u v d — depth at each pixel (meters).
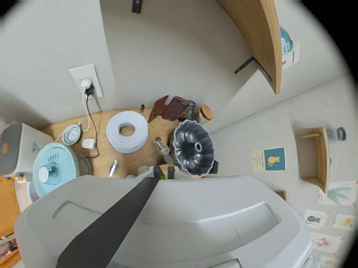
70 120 0.233
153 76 0.199
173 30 0.064
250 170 0.632
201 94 0.308
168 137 0.384
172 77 0.212
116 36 0.060
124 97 0.265
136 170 0.320
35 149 0.109
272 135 0.363
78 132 0.240
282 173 0.303
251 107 0.376
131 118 0.280
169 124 0.396
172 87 0.261
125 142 0.262
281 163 0.311
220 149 1.012
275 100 0.216
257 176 0.553
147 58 0.133
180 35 0.075
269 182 0.424
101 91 0.191
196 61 0.145
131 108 0.338
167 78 0.215
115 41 0.070
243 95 0.271
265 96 0.221
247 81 0.174
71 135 0.229
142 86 0.234
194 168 0.398
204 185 0.052
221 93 0.288
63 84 0.102
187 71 0.186
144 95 0.283
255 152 0.557
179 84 0.247
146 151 0.342
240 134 0.689
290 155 0.230
